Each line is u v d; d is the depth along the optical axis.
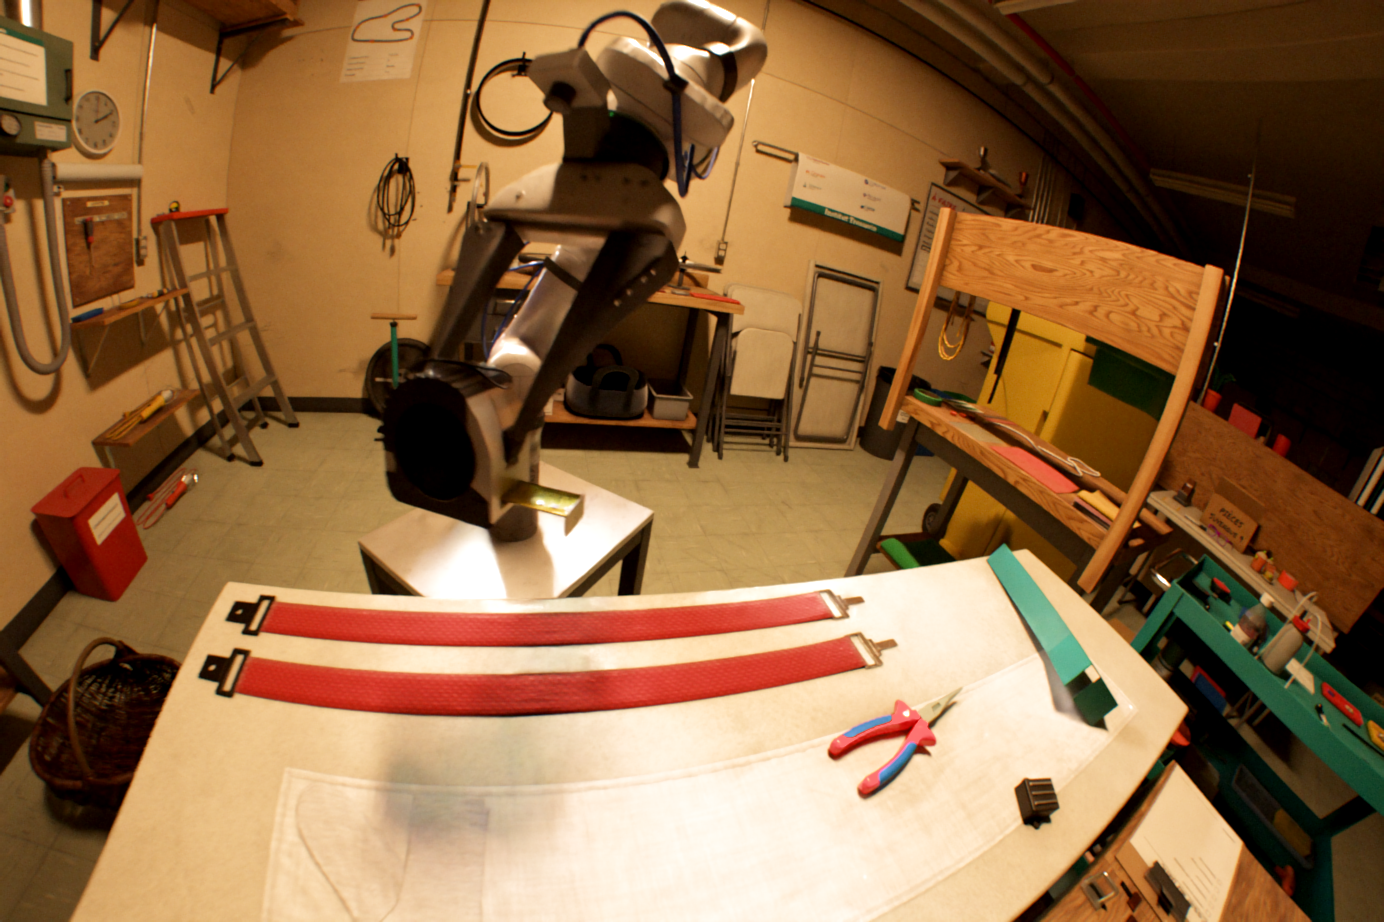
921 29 2.010
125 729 0.504
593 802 0.311
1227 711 1.036
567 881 0.246
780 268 2.670
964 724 0.416
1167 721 0.377
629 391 2.229
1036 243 0.852
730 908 0.243
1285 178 0.987
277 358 2.067
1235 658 0.384
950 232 1.110
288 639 0.357
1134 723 0.388
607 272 0.224
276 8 0.918
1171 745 0.480
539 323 0.669
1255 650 0.392
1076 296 0.768
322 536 1.448
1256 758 0.392
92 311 0.759
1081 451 1.496
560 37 1.731
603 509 0.899
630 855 0.275
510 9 1.575
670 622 0.515
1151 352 0.603
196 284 1.466
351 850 0.210
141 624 0.781
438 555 0.686
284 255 1.829
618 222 0.232
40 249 0.455
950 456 1.229
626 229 0.236
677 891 0.252
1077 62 1.457
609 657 0.455
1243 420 1.249
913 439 1.380
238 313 1.857
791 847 0.293
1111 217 3.116
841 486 2.634
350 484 1.772
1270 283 2.067
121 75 0.507
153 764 0.171
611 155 0.243
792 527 2.143
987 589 0.661
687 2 0.263
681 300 2.014
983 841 0.283
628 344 2.665
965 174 2.558
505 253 0.265
